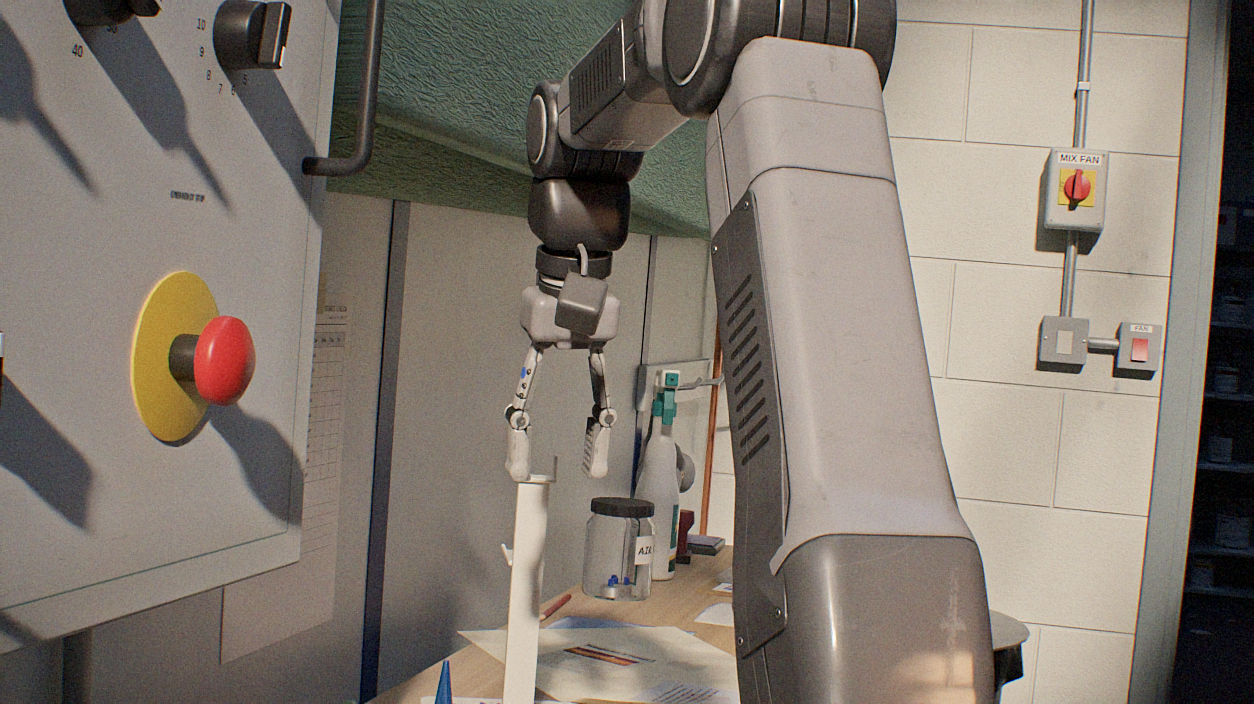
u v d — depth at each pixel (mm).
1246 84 7124
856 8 618
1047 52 2926
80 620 664
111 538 683
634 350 2438
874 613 505
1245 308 7131
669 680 1485
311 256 857
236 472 793
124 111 664
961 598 517
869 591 507
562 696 1397
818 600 504
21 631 621
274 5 736
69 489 648
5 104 583
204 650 1200
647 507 1873
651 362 2553
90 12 612
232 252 770
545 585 2083
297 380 853
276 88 798
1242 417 6948
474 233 1709
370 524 1498
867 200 586
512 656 1211
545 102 892
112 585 687
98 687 1055
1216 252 7071
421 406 1603
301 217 840
